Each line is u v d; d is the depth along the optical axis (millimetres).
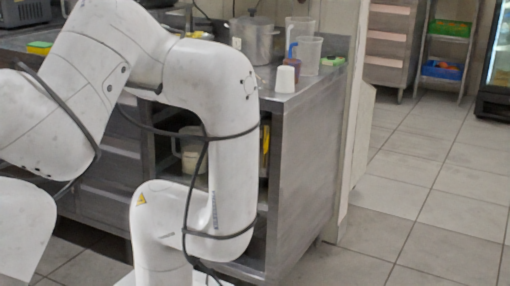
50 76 501
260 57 1938
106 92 520
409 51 4076
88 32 513
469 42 4082
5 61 2108
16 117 466
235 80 558
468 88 4575
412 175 3082
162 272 704
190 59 565
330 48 2071
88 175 2099
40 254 492
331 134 2065
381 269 2231
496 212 2710
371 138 3595
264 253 1994
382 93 4563
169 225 658
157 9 2061
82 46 508
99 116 518
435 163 3248
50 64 508
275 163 1666
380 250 2361
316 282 2137
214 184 594
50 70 504
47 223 490
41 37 2396
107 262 2217
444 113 4125
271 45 1962
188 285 738
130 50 536
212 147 578
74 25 519
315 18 2091
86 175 2105
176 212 657
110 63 519
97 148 520
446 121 3956
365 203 2755
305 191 1925
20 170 2297
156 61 582
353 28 2032
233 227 621
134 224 692
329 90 1933
